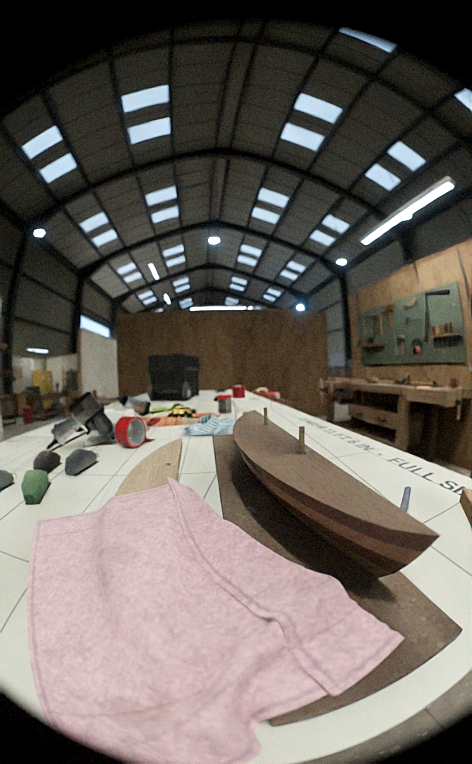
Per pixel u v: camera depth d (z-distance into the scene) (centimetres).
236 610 14.1
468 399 178.2
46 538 20.3
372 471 43.4
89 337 539.7
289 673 7.8
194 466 51.9
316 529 22.6
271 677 7.5
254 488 37.1
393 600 12.4
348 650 8.7
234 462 49.4
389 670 6.0
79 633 9.2
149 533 23.7
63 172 391.4
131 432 77.4
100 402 250.8
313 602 12.9
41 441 66.8
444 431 212.1
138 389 462.4
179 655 9.3
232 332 485.9
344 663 7.7
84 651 7.6
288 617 11.5
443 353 206.4
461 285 164.0
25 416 500.2
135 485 36.9
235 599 15.3
